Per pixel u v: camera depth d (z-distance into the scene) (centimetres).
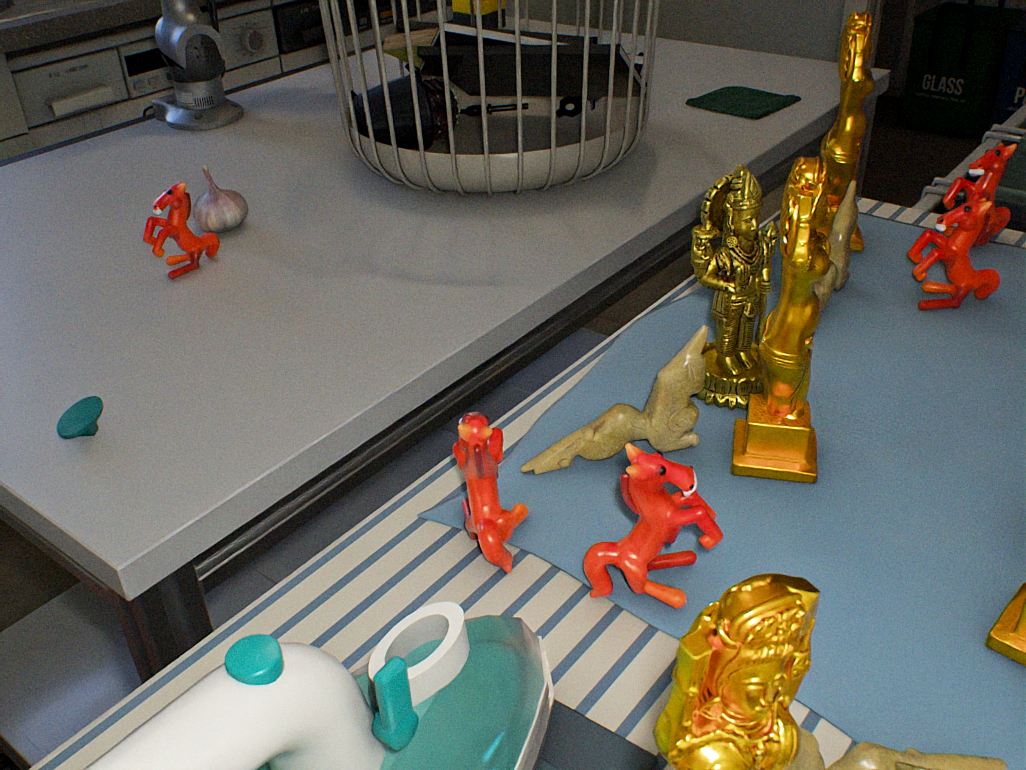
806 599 25.9
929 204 118.4
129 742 27.1
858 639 48.9
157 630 66.5
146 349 83.8
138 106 192.0
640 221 102.2
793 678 27.5
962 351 71.2
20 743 123.3
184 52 127.7
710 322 76.2
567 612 51.3
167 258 97.1
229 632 51.0
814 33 259.3
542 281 91.6
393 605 52.2
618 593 52.0
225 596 143.7
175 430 73.4
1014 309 75.8
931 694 45.9
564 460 60.7
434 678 36.4
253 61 209.2
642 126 114.8
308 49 220.0
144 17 179.8
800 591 25.9
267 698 28.9
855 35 76.5
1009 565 52.8
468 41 105.9
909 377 68.6
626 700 46.4
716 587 52.2
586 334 172.7
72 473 69.4
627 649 49.0
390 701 31.8
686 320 76.5
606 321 255.5
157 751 26.8
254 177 117.6
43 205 112.7
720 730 26.7
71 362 82.4
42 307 91.1
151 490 67.4
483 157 102.8
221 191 102.6
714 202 62.5
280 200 111.1
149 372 80.6
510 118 130.6
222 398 76.8
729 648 25.5
